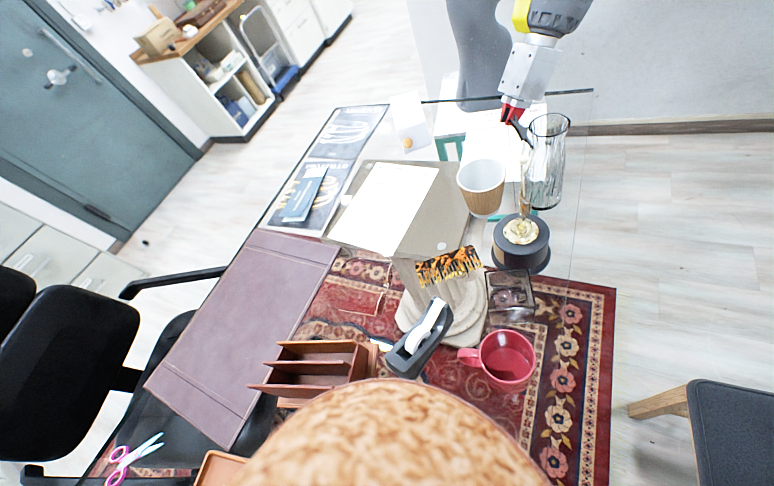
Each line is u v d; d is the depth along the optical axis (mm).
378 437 228
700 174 1411
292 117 2984
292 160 2564
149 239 2605
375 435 230
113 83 2477
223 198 2587
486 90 1058
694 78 1356
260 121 3063
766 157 1361
